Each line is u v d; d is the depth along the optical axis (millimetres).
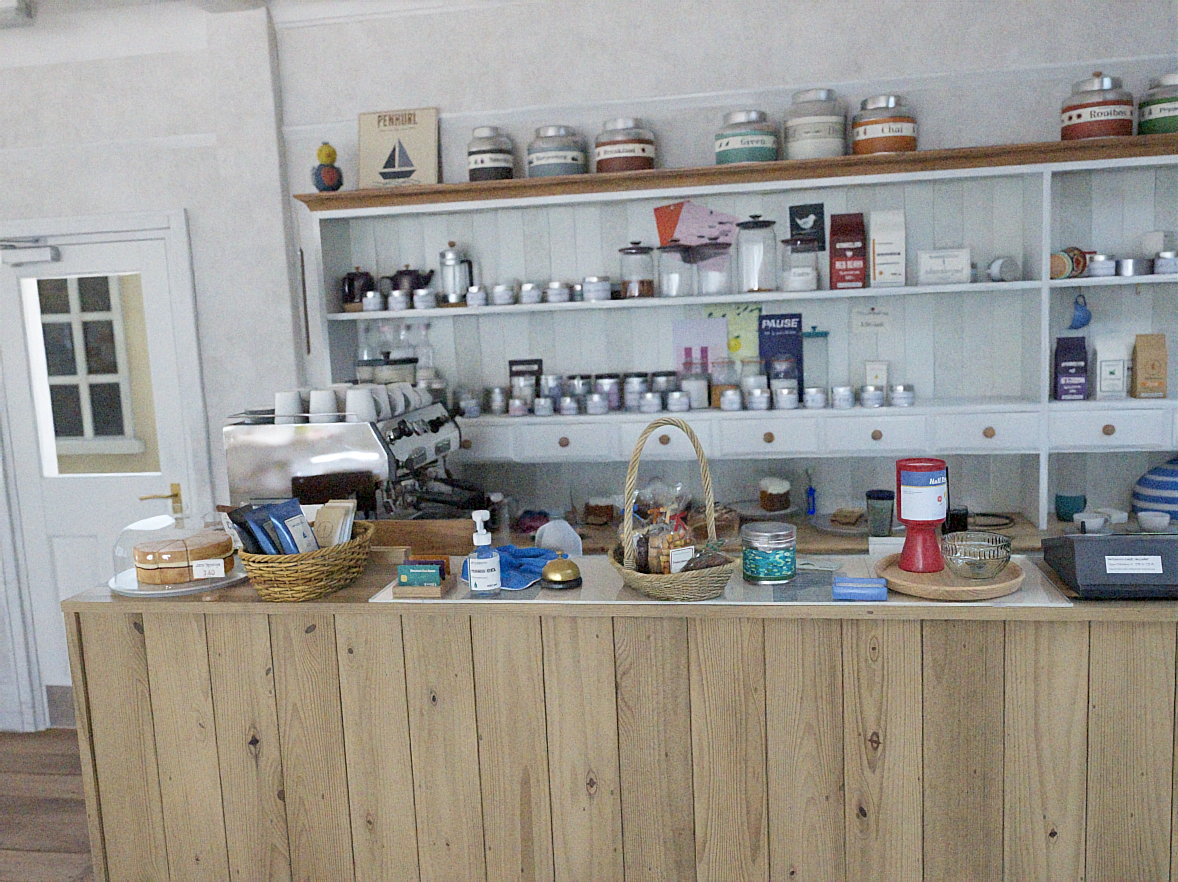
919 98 3419
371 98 3738
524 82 3635
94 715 2192
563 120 3630
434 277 3769
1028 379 3370
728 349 3619
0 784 3857
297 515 2133
